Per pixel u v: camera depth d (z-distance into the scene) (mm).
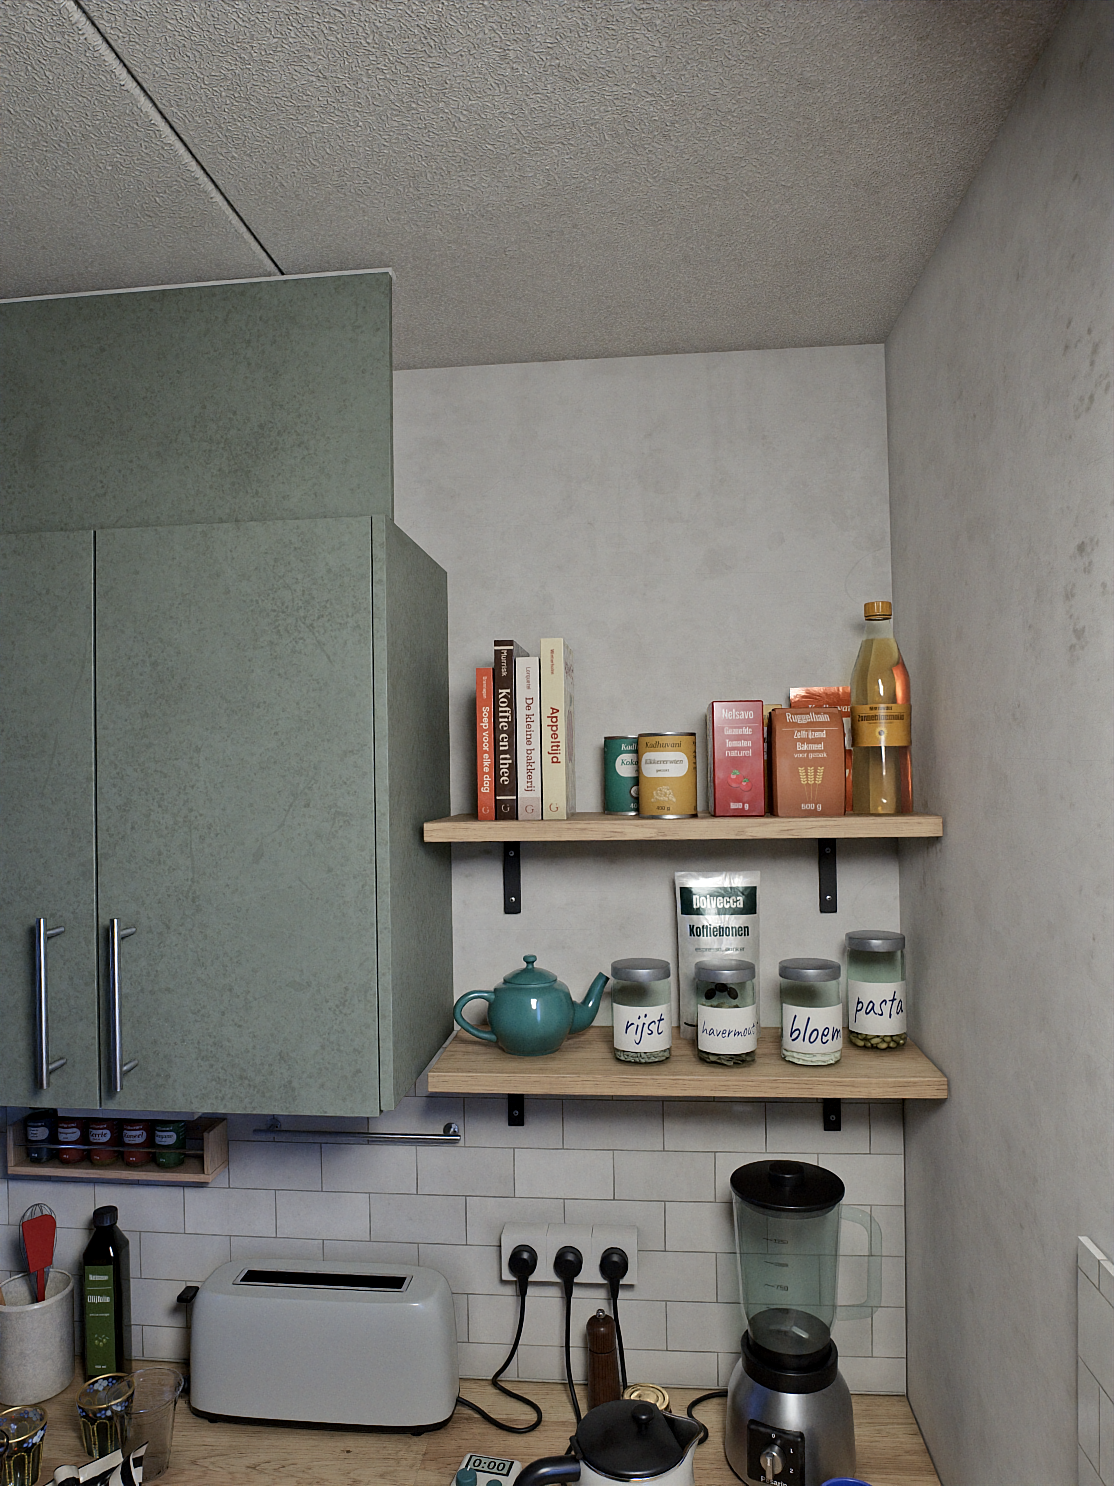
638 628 1454
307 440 1178
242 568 1152
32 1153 1470
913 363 1272
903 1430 1310
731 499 1444
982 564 1027
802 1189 1233
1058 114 802
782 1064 1239
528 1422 1346
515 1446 1297
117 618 1166
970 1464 1098
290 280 1184
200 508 1190
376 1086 1124
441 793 1412
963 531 1087
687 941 1363
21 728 1176
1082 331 773
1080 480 786
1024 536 908
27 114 886
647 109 903
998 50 827
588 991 1351
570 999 1318
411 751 1241
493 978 1466
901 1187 1393
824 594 1428
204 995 1147
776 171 1002
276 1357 1336
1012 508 937
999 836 992
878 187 1032
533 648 1469
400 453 1495
